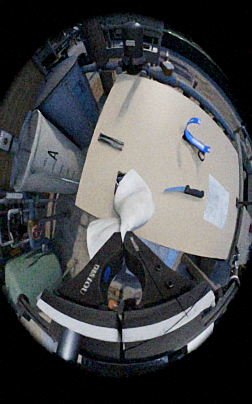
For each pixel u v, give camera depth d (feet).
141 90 1.231
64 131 2.405
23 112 1.469
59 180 2.186
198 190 1.030
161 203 1.172
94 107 2.662
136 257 0.187
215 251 0.974
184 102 1.114
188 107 1.104
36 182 1.464
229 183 0.938
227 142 0.923
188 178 1.118
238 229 0.893
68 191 3.016
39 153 1.263
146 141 1.212
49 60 4.182
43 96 1.018
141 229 1.202
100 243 0.345
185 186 1.090
